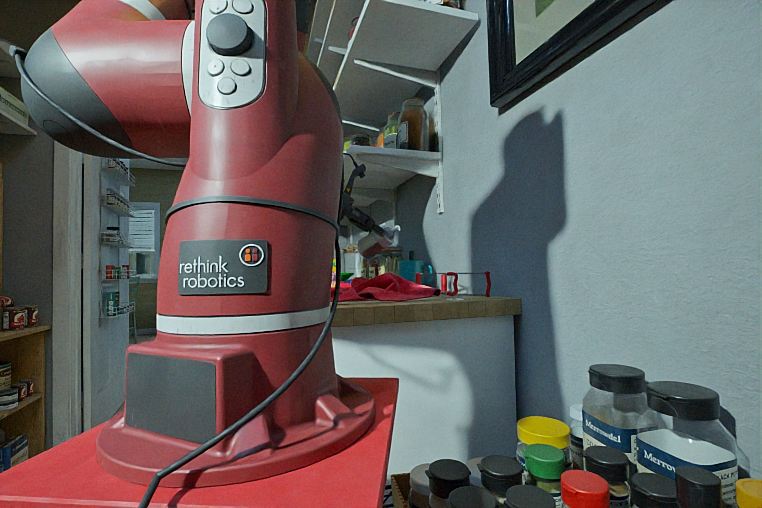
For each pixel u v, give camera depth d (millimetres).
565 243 680
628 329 563
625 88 562
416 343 728
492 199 895
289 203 275
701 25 462
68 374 1938
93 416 2120
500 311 780
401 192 1480
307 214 287
